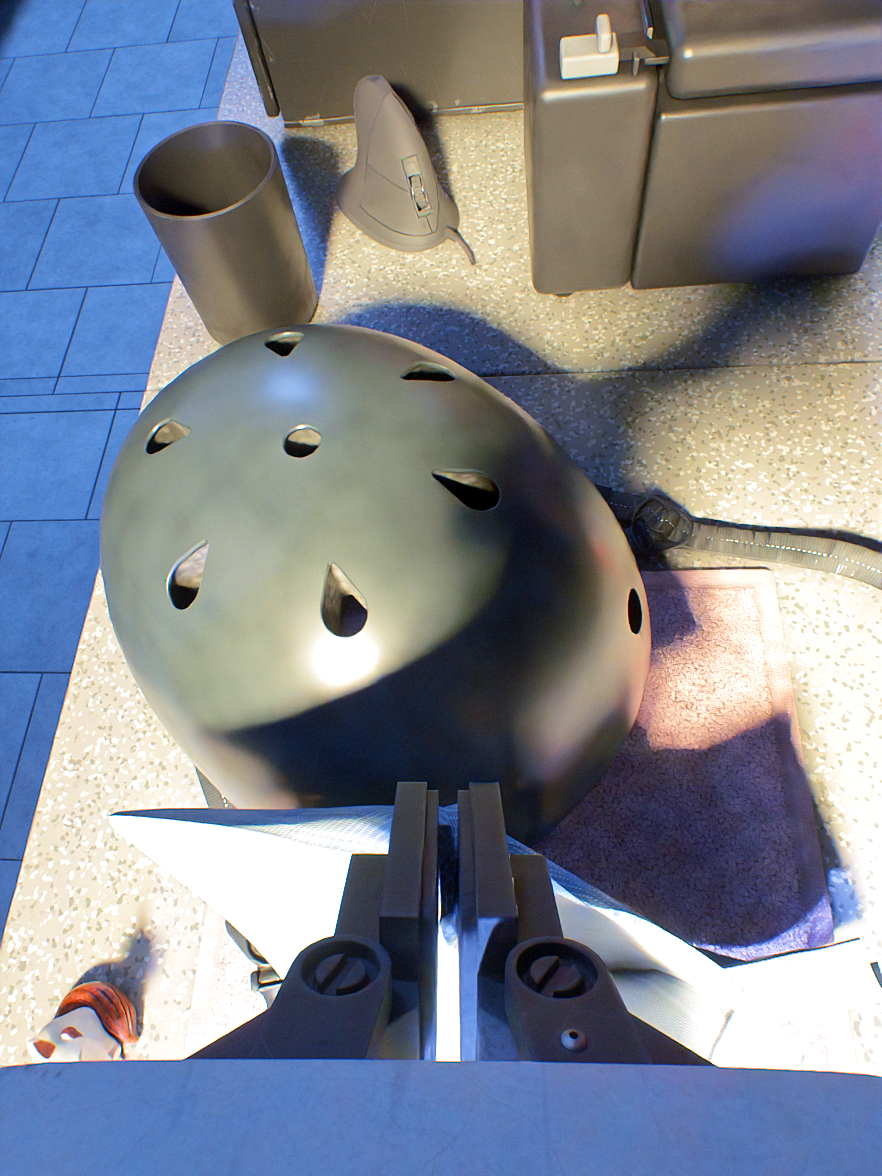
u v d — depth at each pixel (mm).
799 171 396
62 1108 57
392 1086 58
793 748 347
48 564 1555
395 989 96
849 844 331
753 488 410
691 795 343
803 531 396
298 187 557
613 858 335
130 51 2324
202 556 271
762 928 318
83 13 2448
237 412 275
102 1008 324
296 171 565
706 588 384
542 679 267
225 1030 324
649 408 440
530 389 455
